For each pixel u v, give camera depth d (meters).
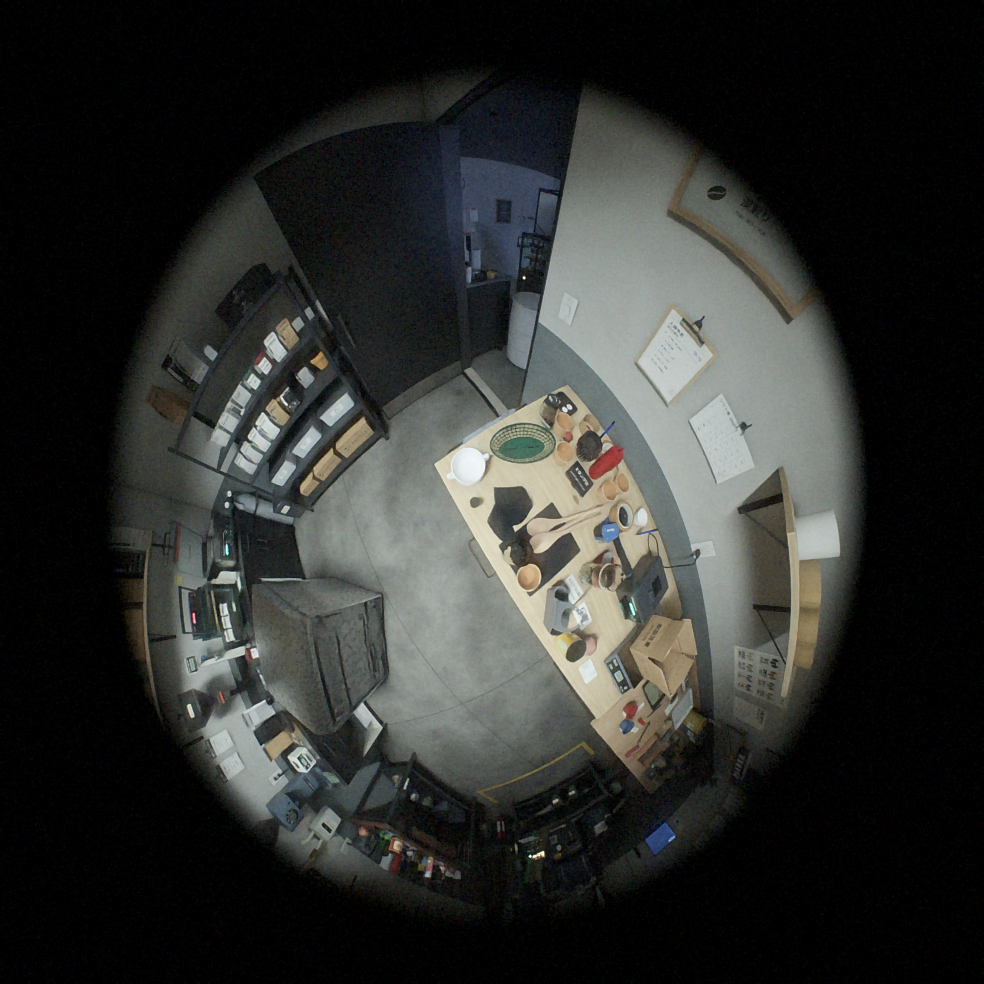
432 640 1.296
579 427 0.713
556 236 0.265
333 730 0.340
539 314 0.625
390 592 1.376
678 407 0.332
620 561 0.576
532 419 0.721
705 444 0.275
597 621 0.552
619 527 0.577
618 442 0.678
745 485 0.165
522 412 0.728
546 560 0.605
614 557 0.554
